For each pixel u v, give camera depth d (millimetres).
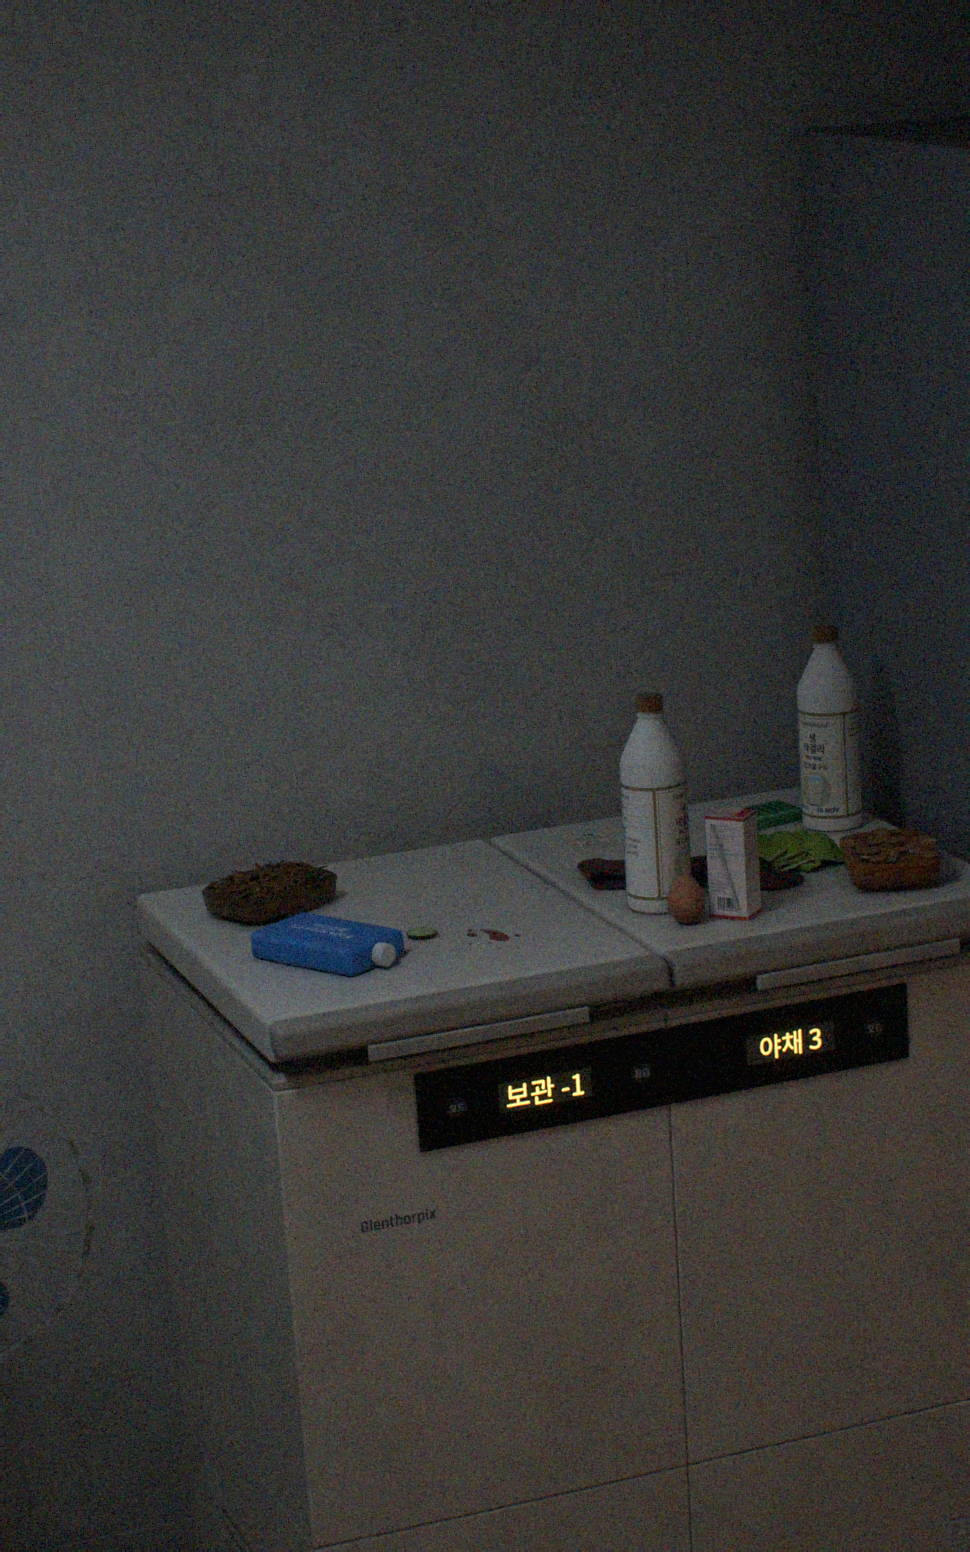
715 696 4602
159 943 4208
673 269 4454
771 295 4508
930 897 4056
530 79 4335
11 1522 4509
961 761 4266
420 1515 3970
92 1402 4512
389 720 4453
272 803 4422
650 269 4443
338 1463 3920
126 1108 4442
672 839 4044
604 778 4572
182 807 4383
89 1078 4417
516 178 4356
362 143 4279
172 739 4359
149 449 4270
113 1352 4508
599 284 4424
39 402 4210
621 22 4359
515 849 4373
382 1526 3956
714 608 4575
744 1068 3984
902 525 4324
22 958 4352
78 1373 4497
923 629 4312
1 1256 4040
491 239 4362
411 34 4270
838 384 4436
